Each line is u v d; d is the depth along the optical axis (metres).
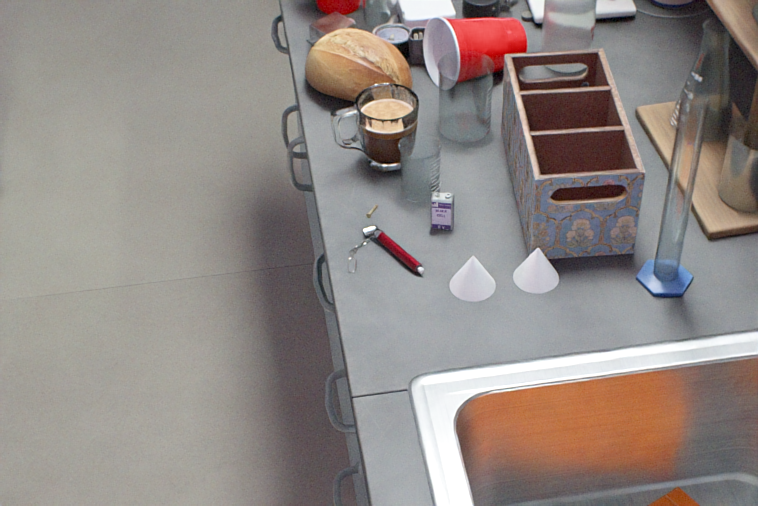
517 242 1.523
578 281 1.475
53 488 2.361
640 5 1.893
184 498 2.342
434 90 1.743
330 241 1.526
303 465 2.395
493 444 1.410
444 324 1.427
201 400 2.510
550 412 1.392
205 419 2.475
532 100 1.535
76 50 3.375
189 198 2.945
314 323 2.658
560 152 1.493
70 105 3.202
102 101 3.214
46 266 2.785
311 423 2.467
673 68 1.777
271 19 3.477
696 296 1.457
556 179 1.417
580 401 1.388
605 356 1.386
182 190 2.965
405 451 1.300
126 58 3.348
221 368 2.570
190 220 2.890
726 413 1.443
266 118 3.161
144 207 2.923
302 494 2.347
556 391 1.371
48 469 2.392
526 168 1.473
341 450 2.419
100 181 2.990
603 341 1.407
